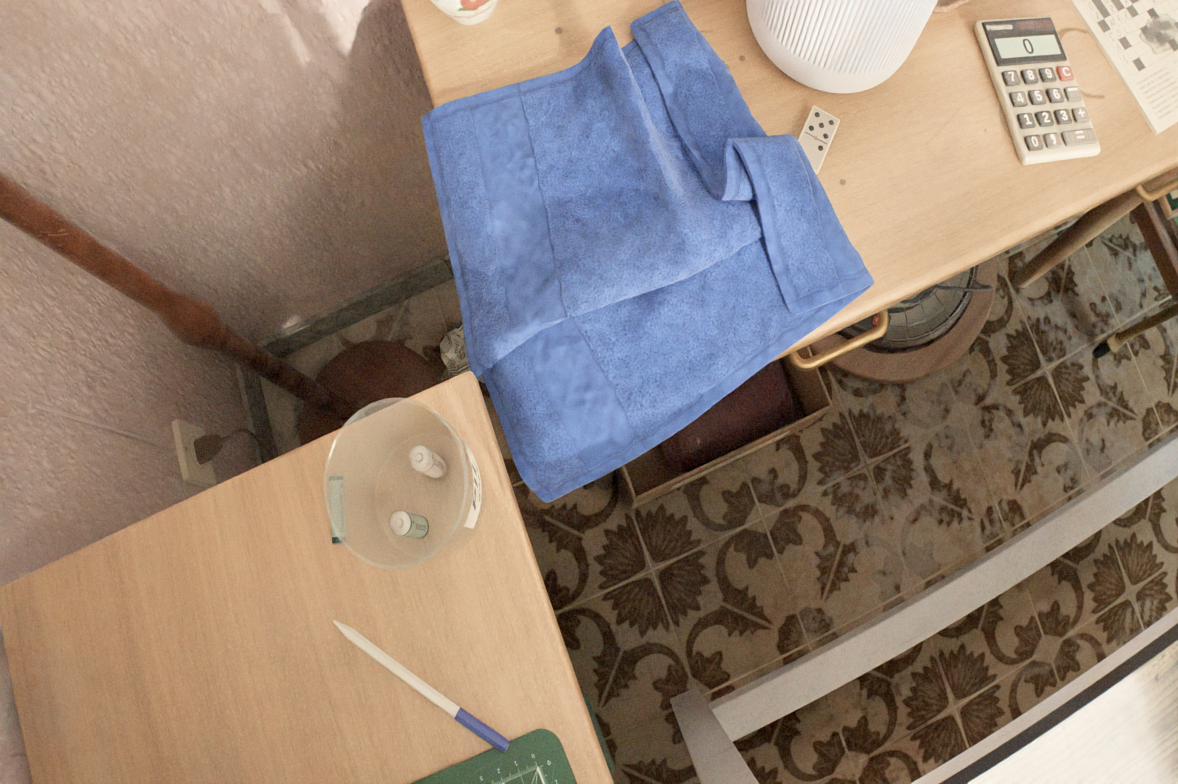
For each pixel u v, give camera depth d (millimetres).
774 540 1226
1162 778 394
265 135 810
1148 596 1167
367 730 483
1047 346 1274
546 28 627
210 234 924
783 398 1220
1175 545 1183
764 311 561
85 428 751
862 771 1138
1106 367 1260
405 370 1282
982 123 593
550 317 548
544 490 566
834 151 592
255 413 1246
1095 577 1181
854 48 524
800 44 545
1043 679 1150
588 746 477
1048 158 575
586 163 591
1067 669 1151
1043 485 1222
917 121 595
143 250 881
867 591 1201
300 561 510
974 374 1270
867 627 991
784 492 1242
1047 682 1148
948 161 586
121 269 561
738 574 1217
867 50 524
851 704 1163
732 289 563
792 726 1160
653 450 1262
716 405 1221
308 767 479
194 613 504
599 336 559
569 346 559
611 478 1162
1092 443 1232
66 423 716
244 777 478
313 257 1096
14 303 677
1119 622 1161
